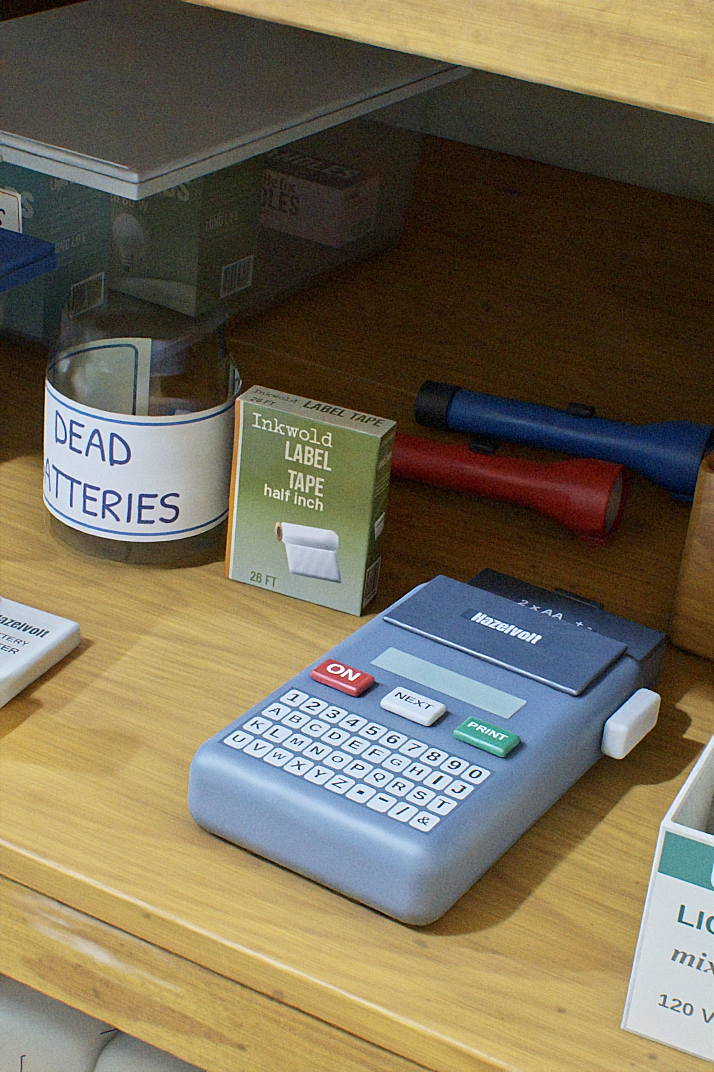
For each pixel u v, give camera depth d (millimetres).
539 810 761
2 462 1009
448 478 1003
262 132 1114
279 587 915
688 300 1304
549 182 1500
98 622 880
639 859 763
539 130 1548
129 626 880
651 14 503
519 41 523
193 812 746
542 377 1169
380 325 1217
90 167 1037
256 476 896
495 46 527
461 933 714
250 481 898
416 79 1249
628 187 1507
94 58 1210
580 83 519
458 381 1152
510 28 523
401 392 1135
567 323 1248
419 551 966
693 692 874
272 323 1204
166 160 1048
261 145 1116
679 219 1450
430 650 810
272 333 1191
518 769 744
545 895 738
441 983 689
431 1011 676
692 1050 667
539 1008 683
